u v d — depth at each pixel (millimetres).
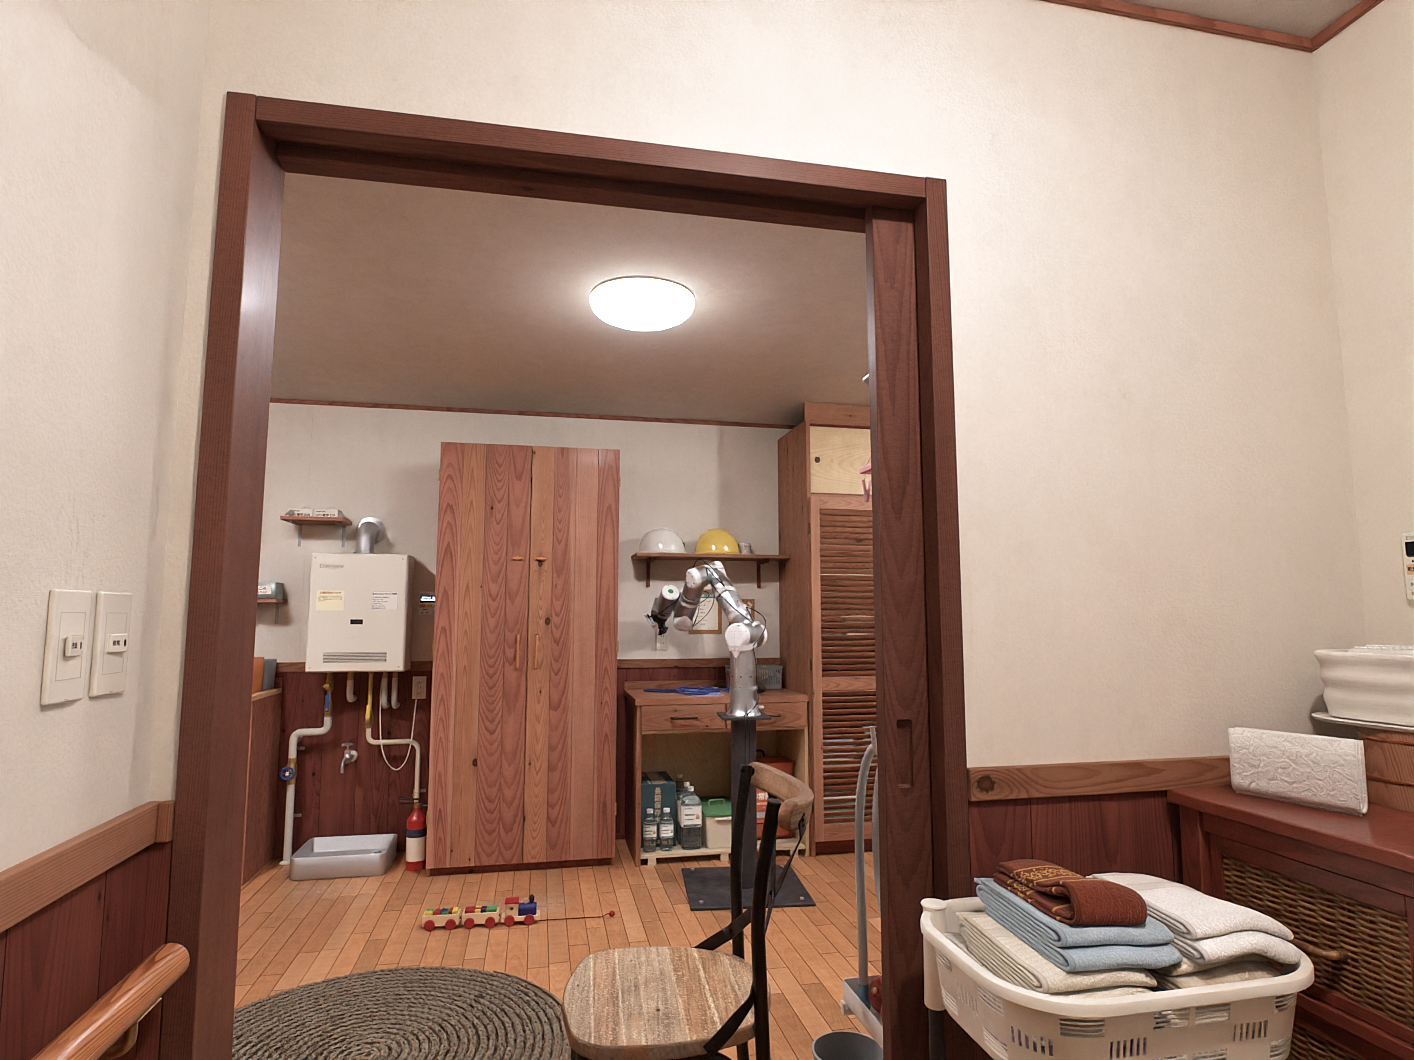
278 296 2877
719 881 3626
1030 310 1382
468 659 3836
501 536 3930
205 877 1026
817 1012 2445
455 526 3889
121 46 913
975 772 1249
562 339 3332
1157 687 1355
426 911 3108
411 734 4192
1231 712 1381
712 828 4011
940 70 1396
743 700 3614
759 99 1316
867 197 1351
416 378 3878
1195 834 1262
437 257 2567
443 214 2291
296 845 4021
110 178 900
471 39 1224
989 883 1130
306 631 4145
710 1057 1440
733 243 2472
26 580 770
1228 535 1419
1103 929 975
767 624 4669
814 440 4312
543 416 4525
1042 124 1429
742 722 3607
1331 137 1545
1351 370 1499
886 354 1363
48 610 804
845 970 2738
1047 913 1014
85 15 840
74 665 842
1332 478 1482
